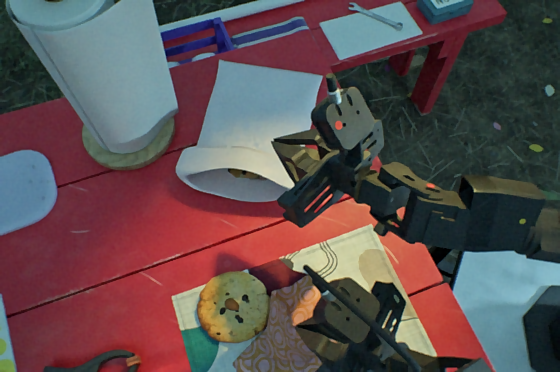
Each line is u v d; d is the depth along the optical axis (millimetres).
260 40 1293
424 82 1620
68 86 613
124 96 652
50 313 666
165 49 1204
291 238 718
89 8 527
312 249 709
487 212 424
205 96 841
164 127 789
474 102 1748
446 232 436
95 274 692
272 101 795
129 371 616
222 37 1214
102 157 762
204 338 649
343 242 714
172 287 683
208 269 695
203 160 703
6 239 717
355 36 1308
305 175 506
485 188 419
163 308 669
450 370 632
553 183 1594
